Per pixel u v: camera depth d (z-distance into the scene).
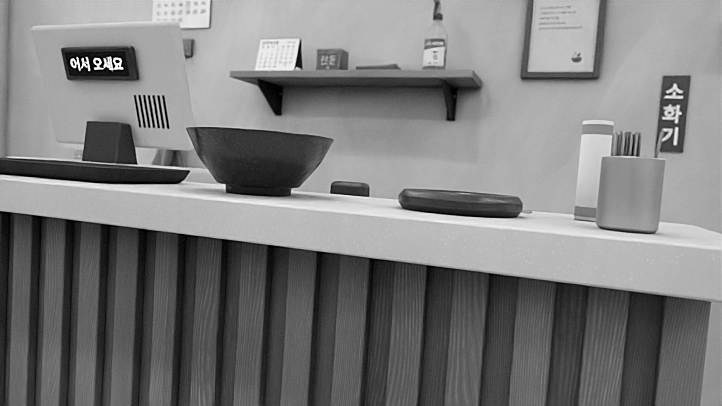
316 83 2.005
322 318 0.487
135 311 0.550
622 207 0.344
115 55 0.796
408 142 1.965
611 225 0.349
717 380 1.644
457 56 1.891
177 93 0.791
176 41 0.772
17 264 0.606
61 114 0.888
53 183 0.461
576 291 0.410
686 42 1.644
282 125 2.147
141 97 0.817
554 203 1.793
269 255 0.495
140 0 2.378
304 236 0.376
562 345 0.415
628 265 0.304
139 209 0.428
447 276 0.445
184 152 2.321
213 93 2.258
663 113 1.669
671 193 1.671
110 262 0.573
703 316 0.370
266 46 2.032
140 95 0.816
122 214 0.434
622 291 0.387
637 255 0.302
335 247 0.368
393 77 1.772
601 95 1.732
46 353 0.595
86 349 0.573
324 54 1.925
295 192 0.586
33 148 2.639
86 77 0.830
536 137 1.807
